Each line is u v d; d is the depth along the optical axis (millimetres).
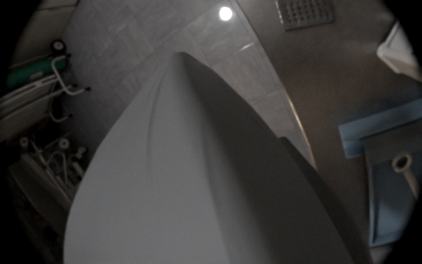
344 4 134
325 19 141
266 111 1179
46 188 1961
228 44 1067
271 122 1201
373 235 215
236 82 1163
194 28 1089
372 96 162
